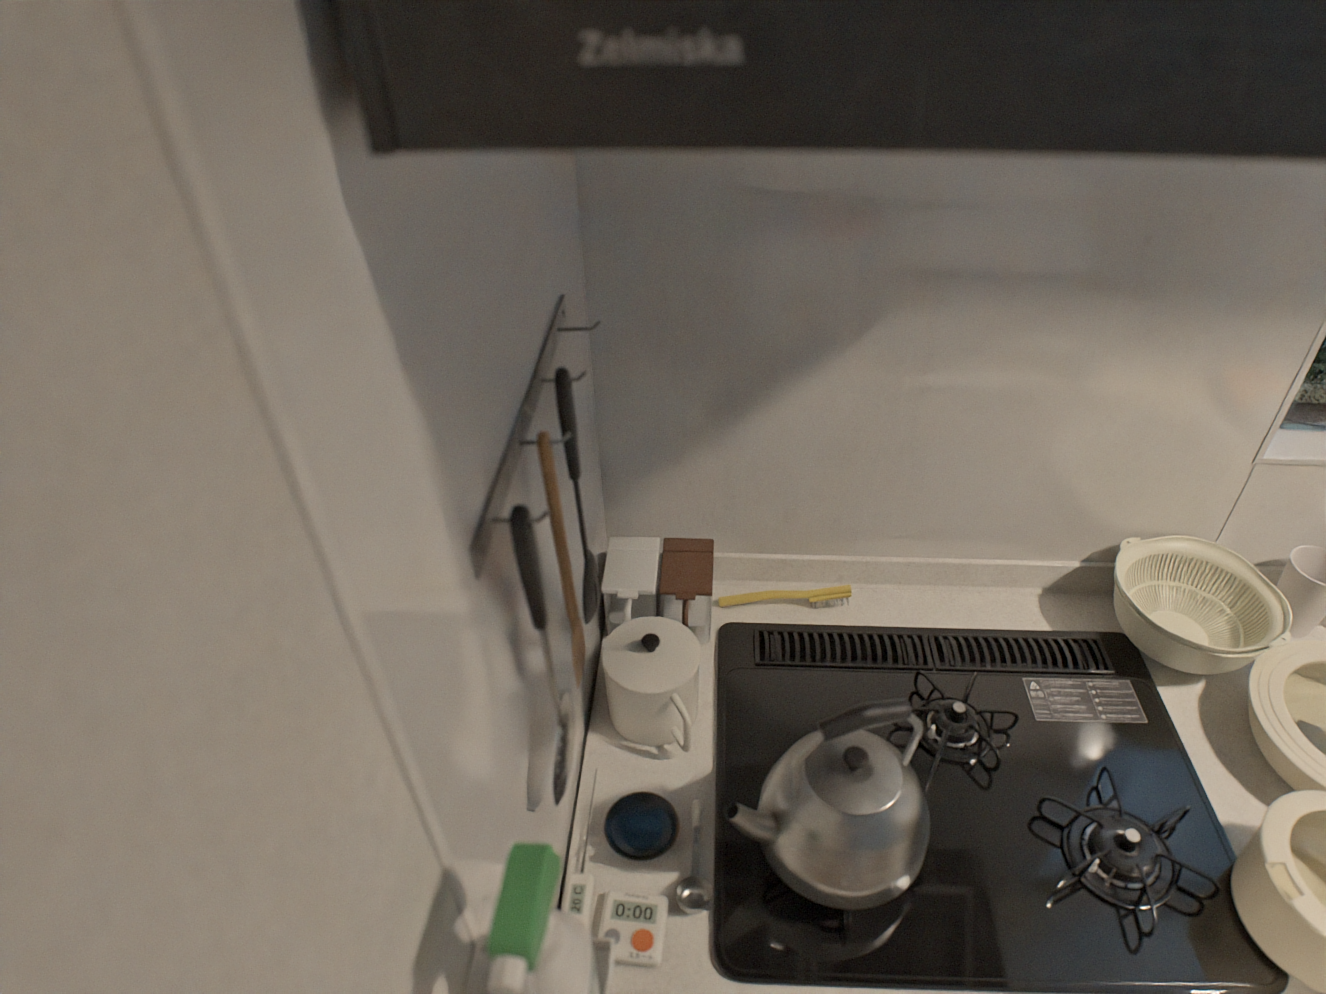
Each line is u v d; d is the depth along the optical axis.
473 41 0.318
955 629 1.225
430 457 0.484
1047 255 0.965
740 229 0.968
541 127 0.337
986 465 1.160
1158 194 0.912
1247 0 0.292
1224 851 0.946
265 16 0.293
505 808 0.681
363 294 0.386
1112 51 0.306
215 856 0.276
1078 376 1.063
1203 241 0.941
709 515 1.246
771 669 1.173
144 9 0.227
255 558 0.299
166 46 0.240
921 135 0.330
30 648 0.197
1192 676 1.156
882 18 0.305
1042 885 0.923
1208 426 1.098
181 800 0.257
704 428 1.148
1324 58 0.302
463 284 0.538
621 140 0.338
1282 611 1.104
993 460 1.154
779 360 1.074
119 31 0.220
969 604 1.274
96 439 0.219
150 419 0.240
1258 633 1.120
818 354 1.066
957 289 0.999
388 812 0.430
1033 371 1.062
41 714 0.201
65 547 0.208
